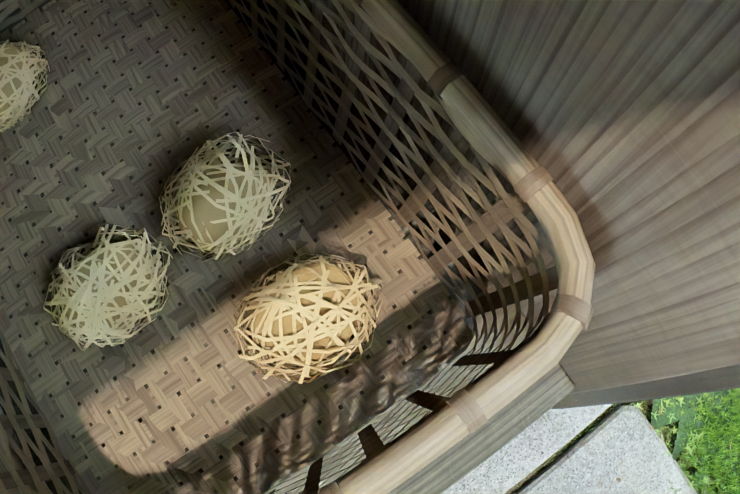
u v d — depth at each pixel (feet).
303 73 1.164
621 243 0.652
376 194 1.105
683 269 0.570
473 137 0.697
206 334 1.021
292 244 1.064
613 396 1.302
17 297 1.025
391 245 1.071
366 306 0.936
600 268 0.727
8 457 0.791
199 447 0.972
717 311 0.552
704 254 0.526
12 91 1.028
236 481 0.962
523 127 0.696
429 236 1.088
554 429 1.802
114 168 1.090
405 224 1.045
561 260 0.622
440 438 0.561
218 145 1.108
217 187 0.945
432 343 1.027
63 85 1.136
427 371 1.016
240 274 1.050
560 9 0.508
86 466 0.954
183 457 0.966
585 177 0.642
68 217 1.067
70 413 0.976
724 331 0.557
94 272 0.912
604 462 1.776
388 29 0.682
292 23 0.969
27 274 1.036
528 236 0.729
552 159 0.682
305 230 1.071
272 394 0.999
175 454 0.968
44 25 1.172
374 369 1.015
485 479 1.760
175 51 1.158
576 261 0.608
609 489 1.753
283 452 0.977
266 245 1.063
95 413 0.978
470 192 0.794
